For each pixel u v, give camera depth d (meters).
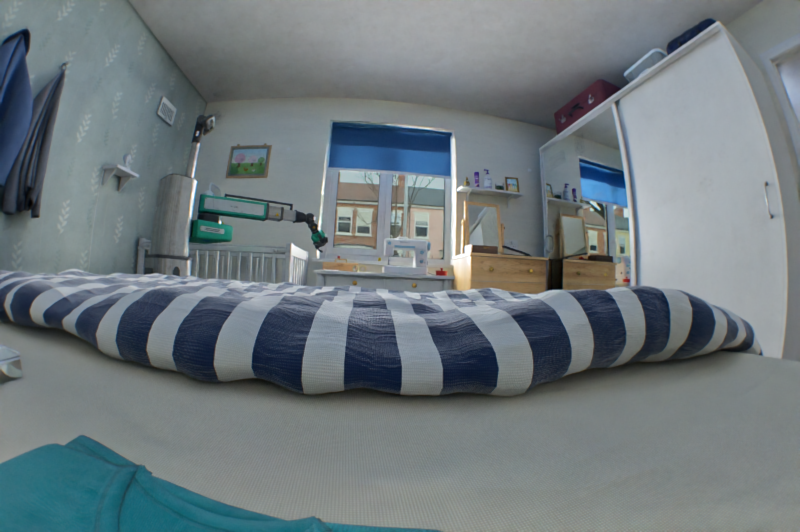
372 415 0.219
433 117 2.763
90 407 0.130
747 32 0.602
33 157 0.661
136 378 0.205
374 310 0.353
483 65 2.064
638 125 1.371
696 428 0.130
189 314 0.251
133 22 1.123
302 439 0.171
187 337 0.227
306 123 2.623
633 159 1.458
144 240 1.790
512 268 2.289
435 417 0.218
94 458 0.079
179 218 1.227
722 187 0.846
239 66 2.035
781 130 0.595
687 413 0.155
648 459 0.117
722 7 0.642
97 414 0.126
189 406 0.184
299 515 0.100
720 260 0.881
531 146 2.872
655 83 1.157
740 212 0.755
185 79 2.011
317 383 0.232
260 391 0.243
